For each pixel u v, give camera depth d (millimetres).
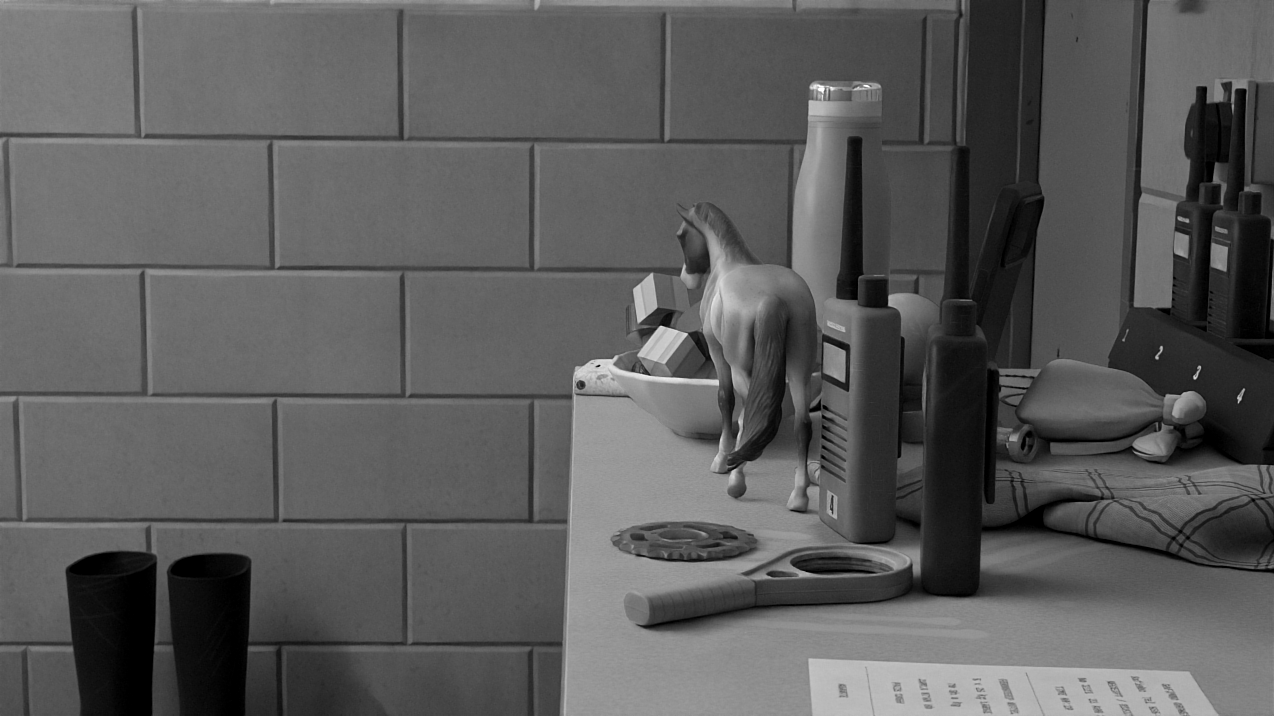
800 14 3135
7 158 3137
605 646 841
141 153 3137
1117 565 983
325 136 3141
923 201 3179
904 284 3198
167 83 3123
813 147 1491
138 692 3055
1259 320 1356
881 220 1489
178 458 3210
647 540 1008
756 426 1043
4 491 3211
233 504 3223
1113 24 2652
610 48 3132
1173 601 919
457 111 3141
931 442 913
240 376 3193
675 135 3154
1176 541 986
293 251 3165
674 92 3144
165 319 3177
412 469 3222
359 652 3265
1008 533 1046
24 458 3205
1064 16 2923
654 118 3150
